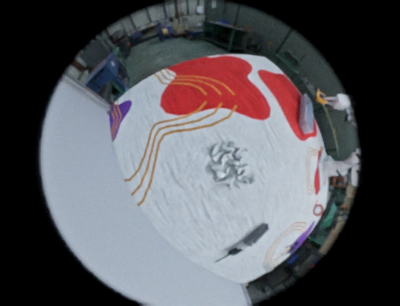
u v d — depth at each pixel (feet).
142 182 0.967
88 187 0.383
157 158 0.988
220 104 1.037
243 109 1.036
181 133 1.008
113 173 0.819
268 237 0.894
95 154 0.610
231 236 0.916
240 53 4.481
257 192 0.962
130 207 0.804
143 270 0.268
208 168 0.983
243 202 0.954
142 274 0.219
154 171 0.978
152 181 0.970
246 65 1.127
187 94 1.048
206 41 4.682
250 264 0.826
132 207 0.835
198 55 4.324
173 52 4.413
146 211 0.940
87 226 0.179
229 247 0.896
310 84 1.244
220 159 0.981
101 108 0.827
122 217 0.600
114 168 0.873
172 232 0.920
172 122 1.018
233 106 1.037
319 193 0.926
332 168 0.592
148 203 0.949
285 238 0.867
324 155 0.962
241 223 0.932
